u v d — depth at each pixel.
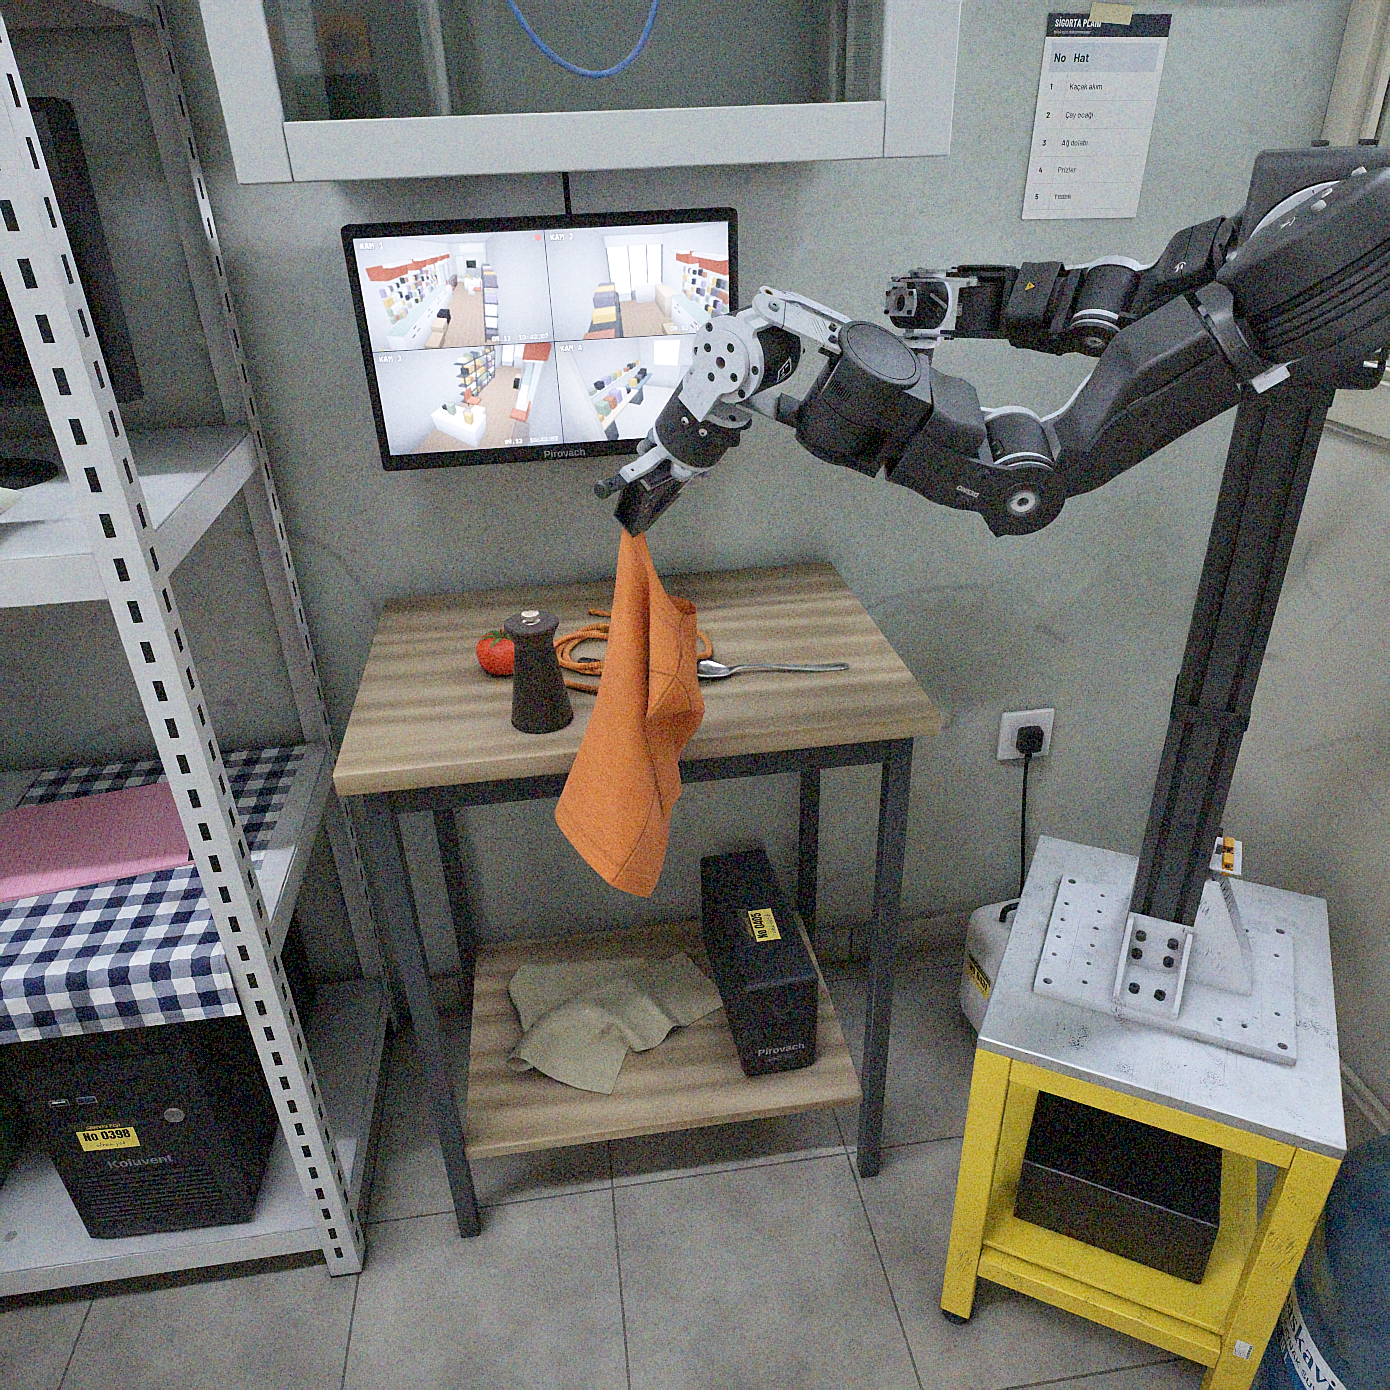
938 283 1.195
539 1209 1.394
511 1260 1.332
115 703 1.393
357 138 0.767
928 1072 1.574
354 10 1.061
